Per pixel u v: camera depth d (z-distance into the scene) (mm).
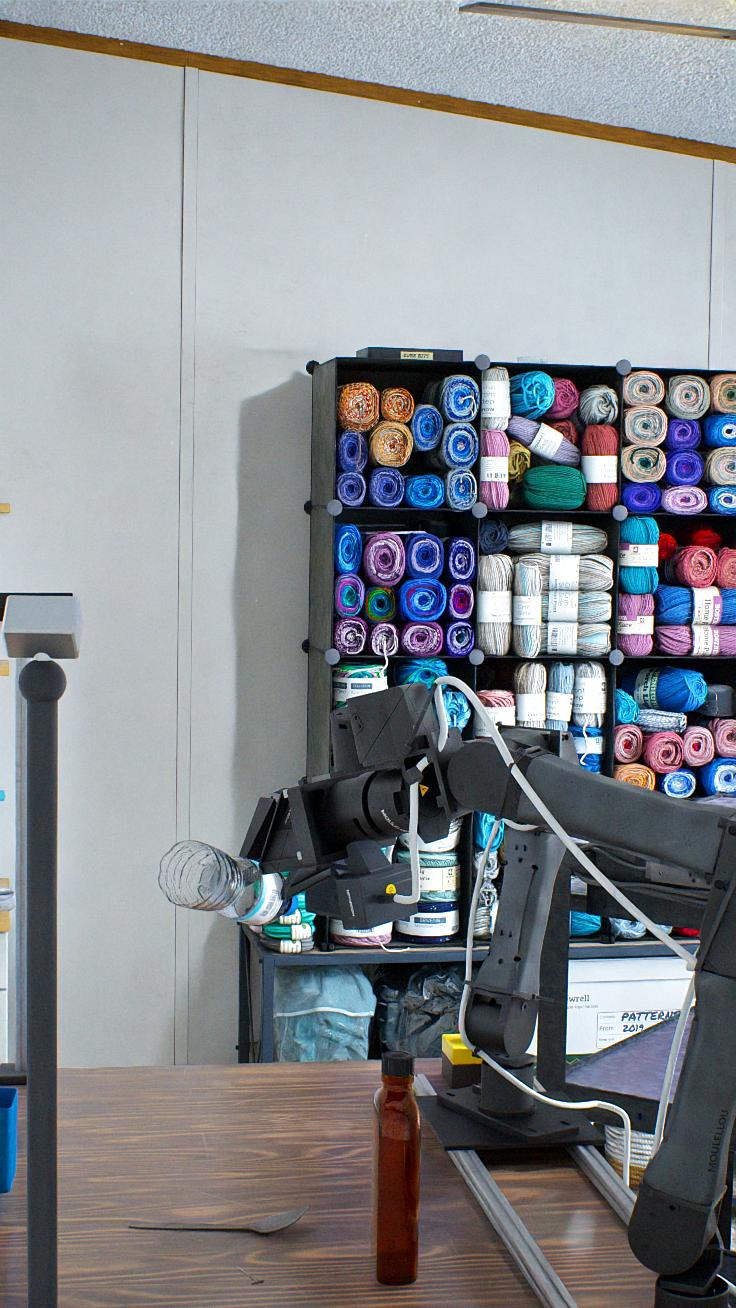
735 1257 3537
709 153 4401
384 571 3966
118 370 4195
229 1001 4351
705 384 4052
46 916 1119
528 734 2201
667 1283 1568
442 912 4050
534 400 3997
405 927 4058
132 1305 1749
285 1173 2112
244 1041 4315
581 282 4376
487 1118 2209
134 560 4233
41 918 1118
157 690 4265
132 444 4213
